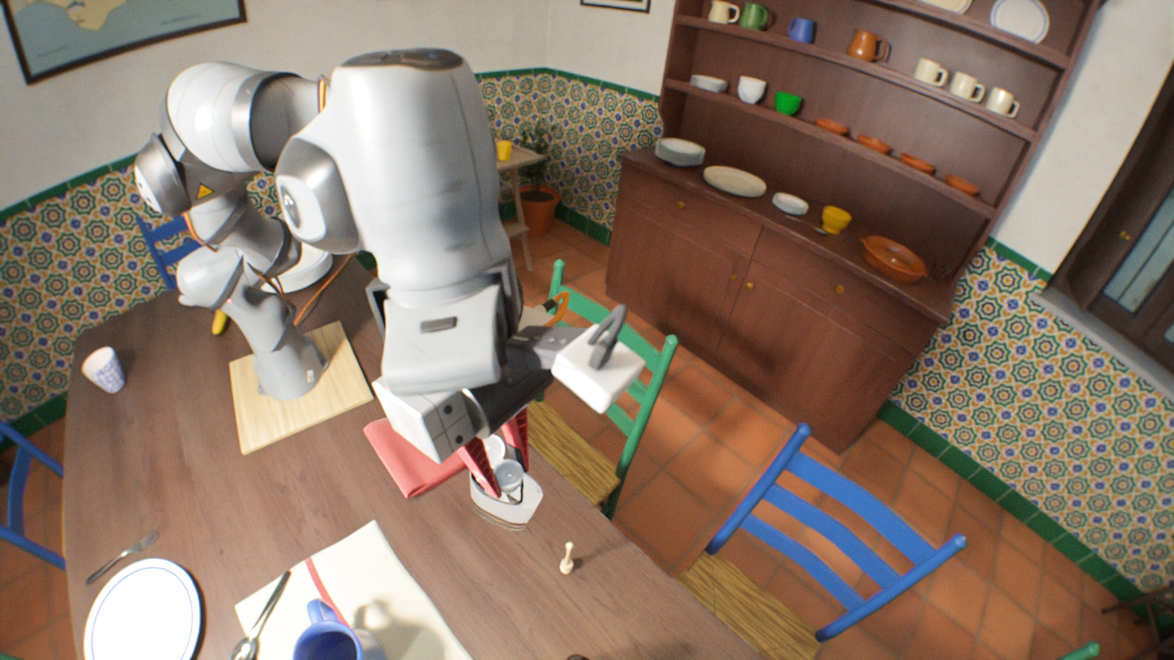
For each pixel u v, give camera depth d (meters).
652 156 1.998
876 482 1.742
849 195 1.688
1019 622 1.209
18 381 1.231
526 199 2.895
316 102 0.349
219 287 0.662
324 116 0.218
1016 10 0.888
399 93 0.185
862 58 1.280
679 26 1.705
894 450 1.883
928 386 1.767
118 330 0.997
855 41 1.268
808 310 1.650
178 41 1.205
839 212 1.603
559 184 3.070
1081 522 1.317
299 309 1.142
